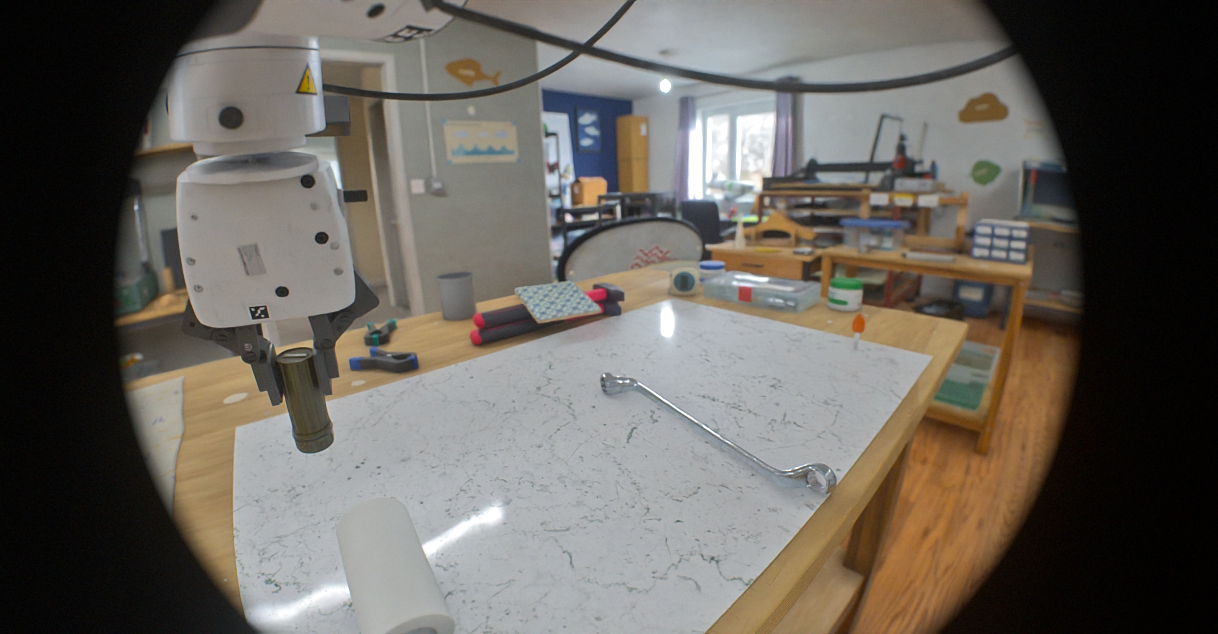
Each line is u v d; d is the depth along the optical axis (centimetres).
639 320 85.8
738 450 39.6
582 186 535.7
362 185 512.4
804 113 434.9
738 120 514.6
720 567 29.0
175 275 185.9
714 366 62.8
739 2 273.0
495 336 76.4
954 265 153.7
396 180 269.1
